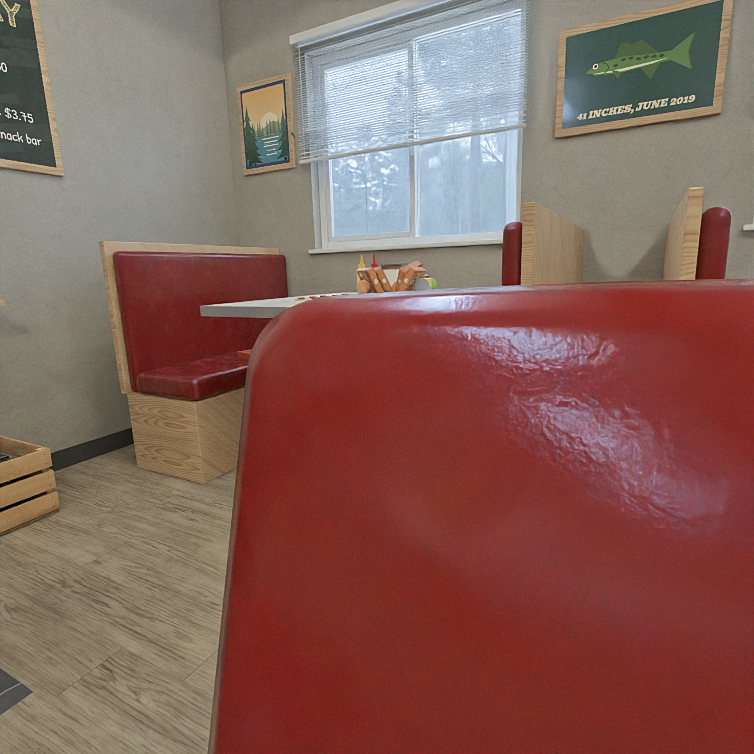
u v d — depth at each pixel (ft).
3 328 6.575
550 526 0.414
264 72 9.155
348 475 0.532
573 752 0.392
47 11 6.761
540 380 0.434
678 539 0.363
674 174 6.458
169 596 4.355
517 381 0.445
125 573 4.714
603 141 6.769
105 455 7.889
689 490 0.362
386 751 0.489
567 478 0.410
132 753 2.925
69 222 7.224
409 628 0.481
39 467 5.741
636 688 0.370
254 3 8.965
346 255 9.095
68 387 7.387
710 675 0.345
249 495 0.627
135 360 6.926
